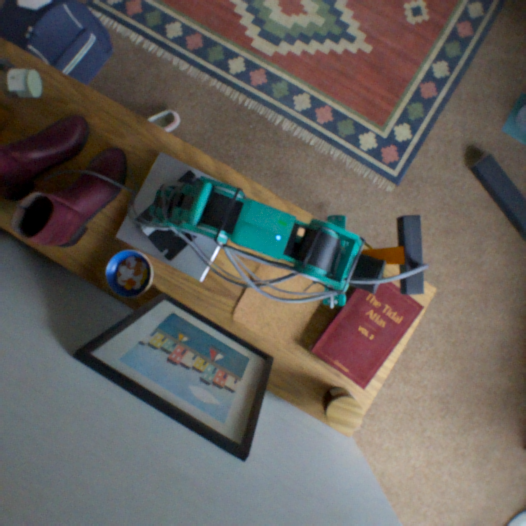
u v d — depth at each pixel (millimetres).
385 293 965
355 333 961
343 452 951
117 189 1001
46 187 1022
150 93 1828
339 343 961
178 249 983
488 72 1809
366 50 1817
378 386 987
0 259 876
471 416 1741
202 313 1002
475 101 1804
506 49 1813
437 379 1751
